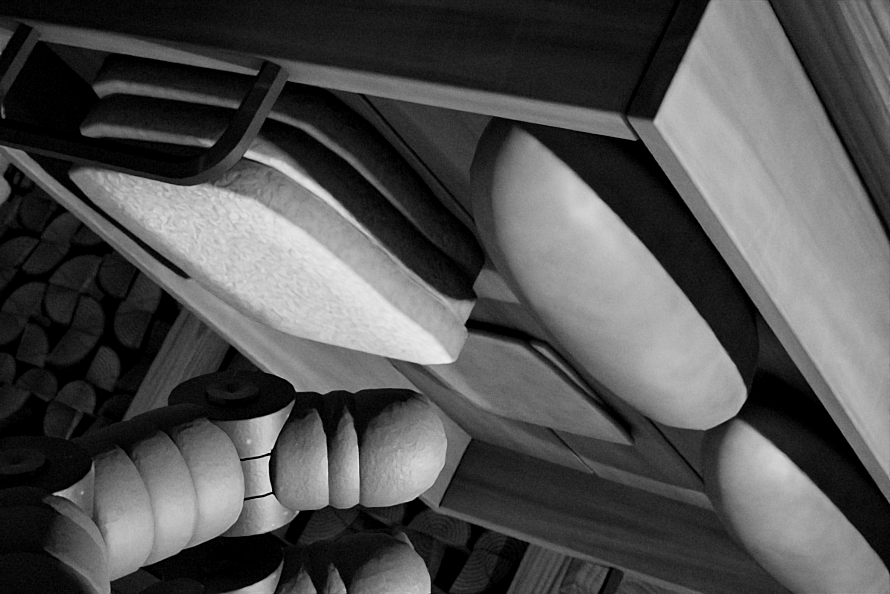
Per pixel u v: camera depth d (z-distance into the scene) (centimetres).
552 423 72.2
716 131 36.6
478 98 37.5
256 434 16.6
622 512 78.2
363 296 54.7
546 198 42.0
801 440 55.8
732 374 48.8
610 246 43.0
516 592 228.3
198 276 61.8
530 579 228.3
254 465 16.7
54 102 60.0
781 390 57.7
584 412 68.5
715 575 74.7
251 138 40.6
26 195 322.0
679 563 75.7
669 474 73.7
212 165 40.3
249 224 53.1
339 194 52.0
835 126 41.3
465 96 37.7
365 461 16.8
